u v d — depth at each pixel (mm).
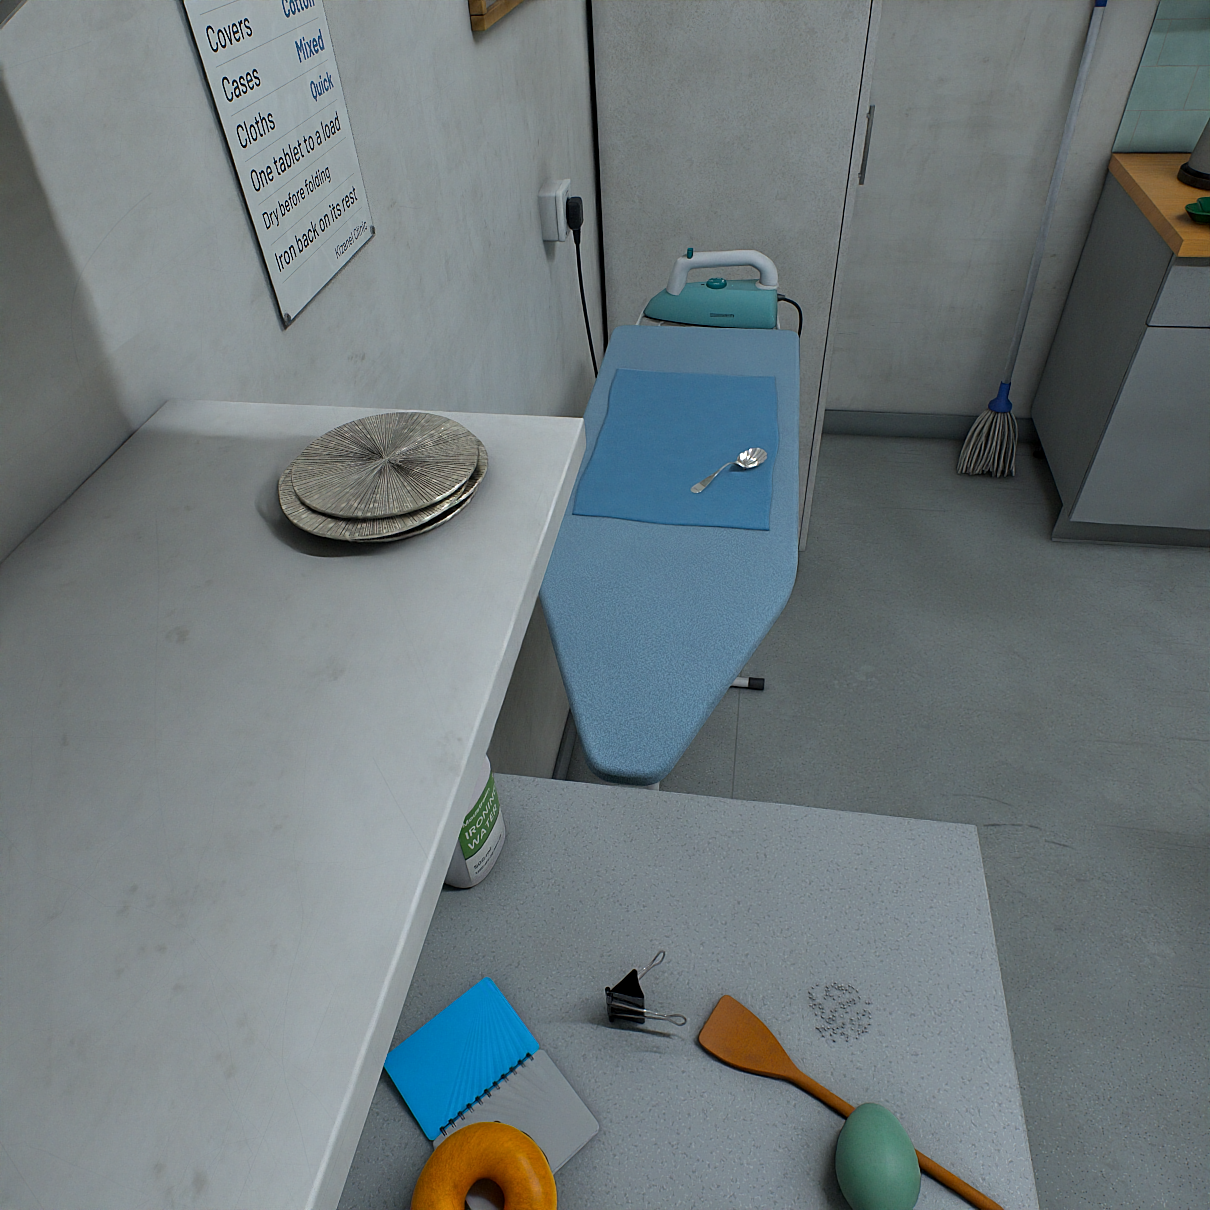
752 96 1719
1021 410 2900
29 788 344
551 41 1445
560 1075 708
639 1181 659
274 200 671
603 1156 672
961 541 2602
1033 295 2641
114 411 525
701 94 1730
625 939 798
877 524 2678
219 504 480
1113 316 2260
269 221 667
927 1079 701
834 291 1957
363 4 794
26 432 463
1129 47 2192
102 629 410
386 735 356
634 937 799
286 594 423
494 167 1202
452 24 1010
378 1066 277
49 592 432
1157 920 1726
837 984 760
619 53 1704
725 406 1532
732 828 878
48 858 320
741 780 2012
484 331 1215
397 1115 699
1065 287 2611
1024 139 2365
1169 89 2232
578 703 1049
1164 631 2297
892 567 2530
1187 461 2275
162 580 434
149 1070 264
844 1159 625
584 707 1043
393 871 310
